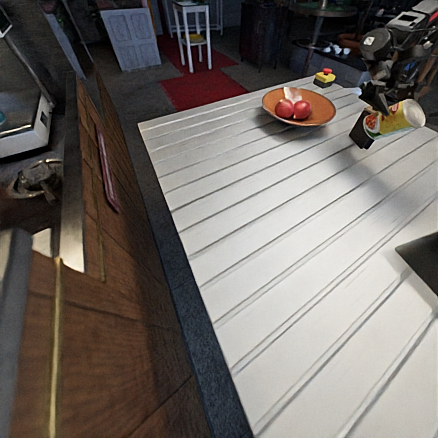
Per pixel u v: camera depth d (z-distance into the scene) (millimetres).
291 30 5381
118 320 361
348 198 522
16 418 147
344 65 2569
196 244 430
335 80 2747
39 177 579
